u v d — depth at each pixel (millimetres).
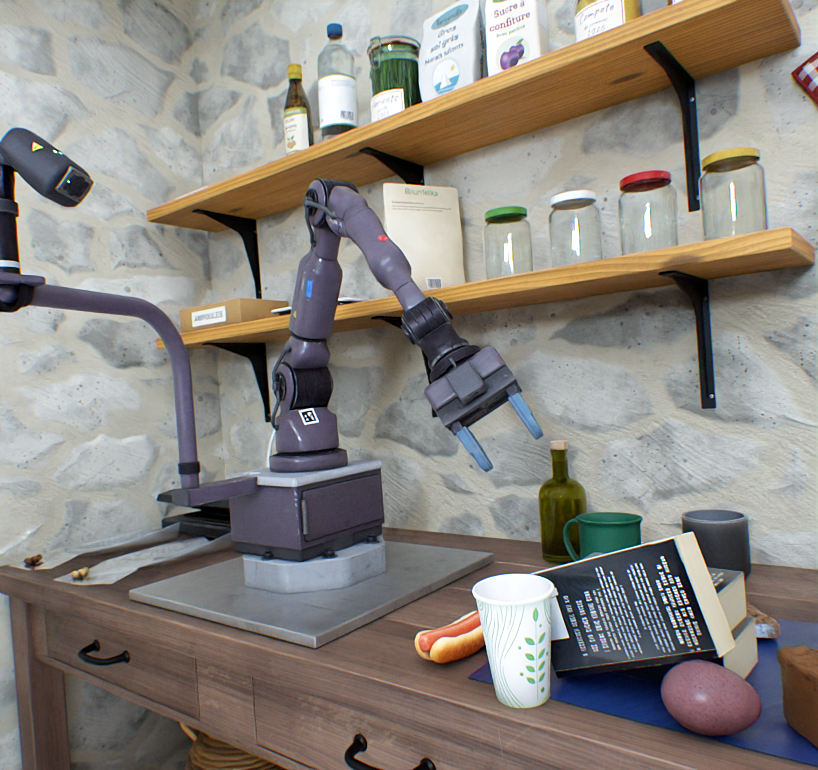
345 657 803
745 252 860
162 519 1638
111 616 1087
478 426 1365
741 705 555
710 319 1084
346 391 1585
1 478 1437
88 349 1599
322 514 1045
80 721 1542
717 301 1076
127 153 1701
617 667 651
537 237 1263
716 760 542
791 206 1005
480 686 702
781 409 1028
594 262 983
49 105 1555
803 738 562
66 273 1567
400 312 1244
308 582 1019
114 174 1671
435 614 929
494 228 1318
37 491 1493
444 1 1361
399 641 841
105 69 1666
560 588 691
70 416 1558
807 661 559
